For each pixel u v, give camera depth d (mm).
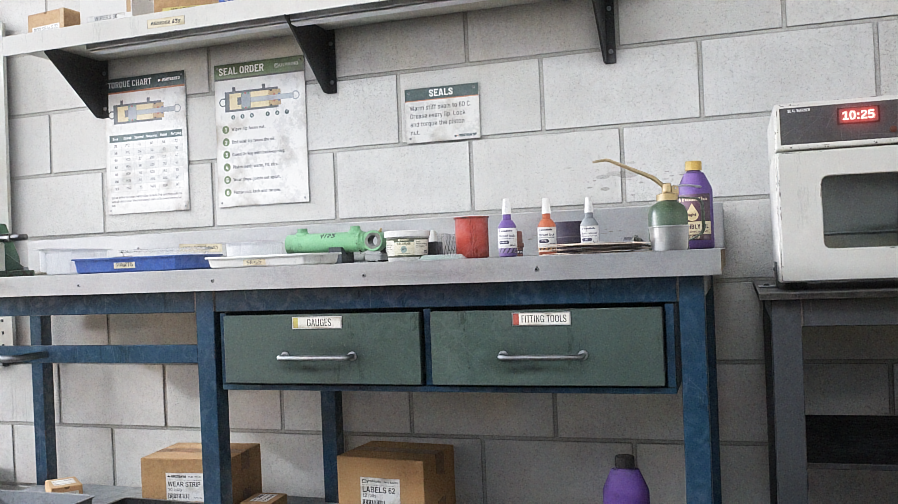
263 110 2536
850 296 1458
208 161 2607
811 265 1544
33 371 2709
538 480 2293
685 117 2169
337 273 1710
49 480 2591
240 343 1814
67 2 2763
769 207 2109
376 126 2430
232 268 1785
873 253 1512
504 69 2314
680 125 2173
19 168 2829
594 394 2245
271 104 2527
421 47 2388
